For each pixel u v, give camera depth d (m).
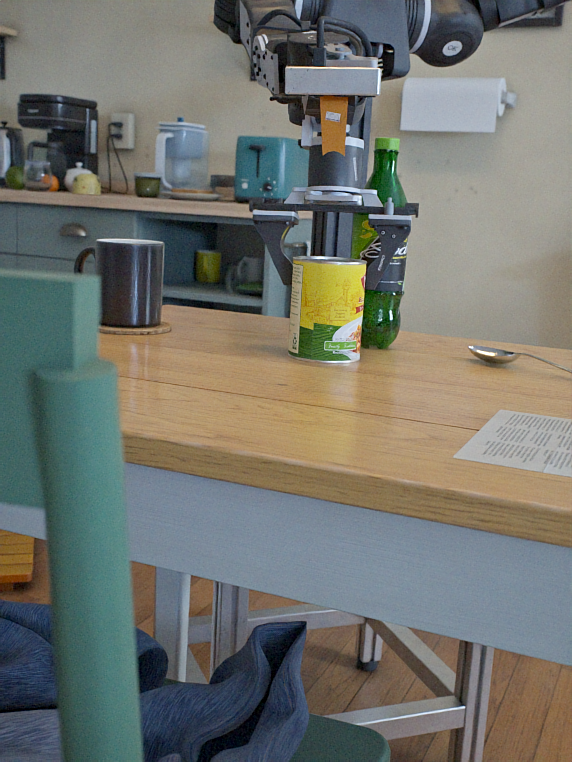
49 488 0.298
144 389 0.773
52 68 3.303
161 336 1.045
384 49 1.379
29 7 3.300
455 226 2.819
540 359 0.939
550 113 2.656
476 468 0.597
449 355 1.024
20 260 2.837
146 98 3.172
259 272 2.820
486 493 0.548
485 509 0.547
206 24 3.037
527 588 0.587
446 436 0.674
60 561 0.304
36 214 2.784
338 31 1.103
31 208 2.788
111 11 3.170
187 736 0.651
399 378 0.879
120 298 1.044
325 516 0.636
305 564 0.649
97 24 3.201
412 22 1.334
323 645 1.899
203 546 0.681
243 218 2.532
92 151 3.136
